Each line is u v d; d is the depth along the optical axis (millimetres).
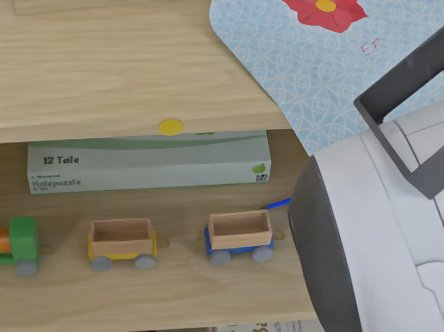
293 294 822
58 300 808
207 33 632
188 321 802
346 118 588
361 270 408
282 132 952
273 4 652
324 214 414
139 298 813
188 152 883
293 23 635
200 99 589
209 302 813
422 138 415
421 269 403
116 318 798
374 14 646
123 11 644
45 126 574
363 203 407
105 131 584
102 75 600
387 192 406
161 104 585
